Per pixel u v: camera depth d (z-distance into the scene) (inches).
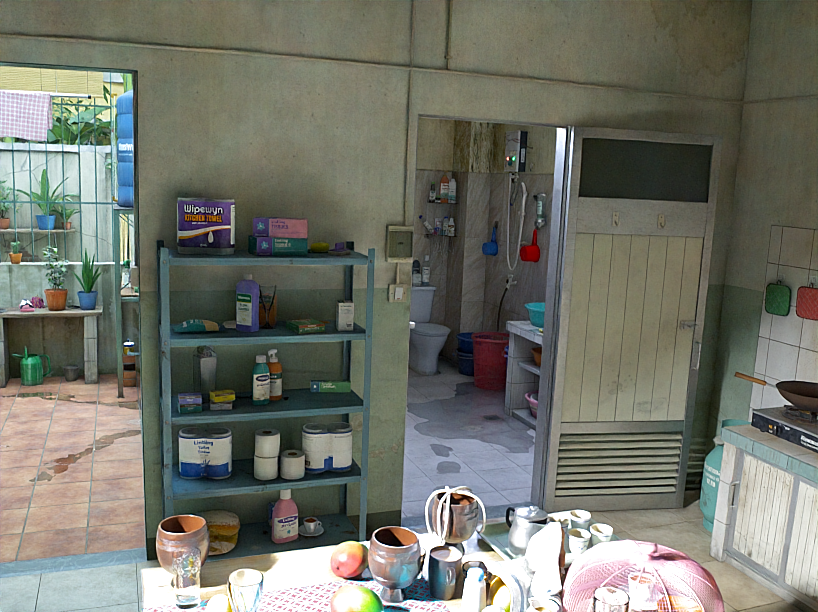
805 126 148.31
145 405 130.62
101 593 123.96
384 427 147.16
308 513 144.81
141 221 125.13
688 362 160.66
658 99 155.72
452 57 138.00
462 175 278.41
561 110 148.39
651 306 157.14
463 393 251.80
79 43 117.13
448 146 285.33
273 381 130.21
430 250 285.22
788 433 132.18
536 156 247.24
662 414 161.93
